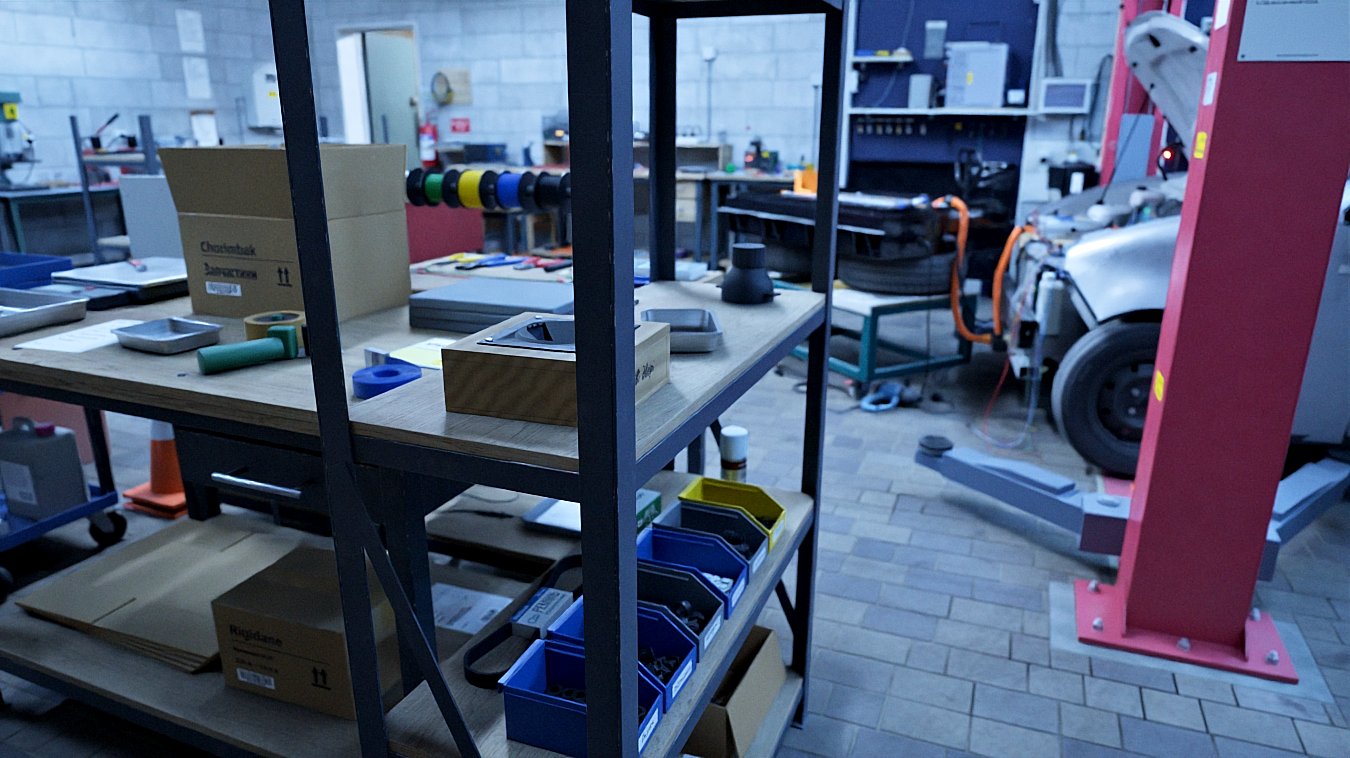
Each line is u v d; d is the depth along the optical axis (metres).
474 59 7.239
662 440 0.880
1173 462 1.991
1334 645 2.082
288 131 0.809
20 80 5.566
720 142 6.546
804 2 1.444
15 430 2.405
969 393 4.044
